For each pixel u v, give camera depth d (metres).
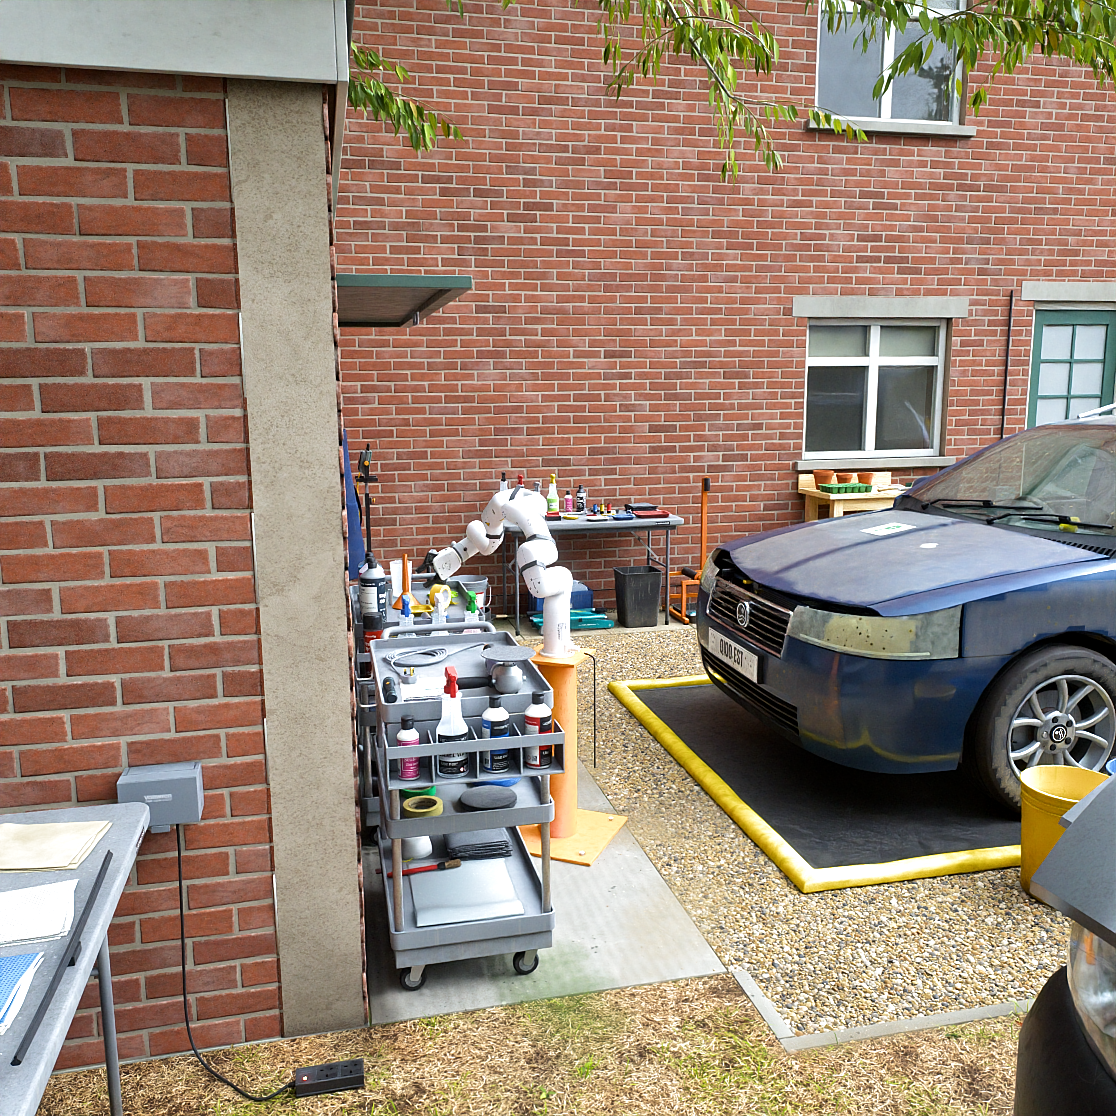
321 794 2.472
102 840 2.011
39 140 2.105
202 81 2.154
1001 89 7.376
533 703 2.565
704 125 6.928
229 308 2.242
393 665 2.977
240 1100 2.342
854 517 5.106
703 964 2.860
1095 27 3.546
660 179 6.919
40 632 2.263
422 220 6.609
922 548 4.150
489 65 6.545
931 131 7.253
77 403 2.203
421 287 3.164
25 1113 1.266
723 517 7.438
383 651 3.185
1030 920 3.089
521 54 6.579
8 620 2.246
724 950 2.937
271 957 2.516
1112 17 3.507
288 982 2.533
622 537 7.289
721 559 5.105
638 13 6.703
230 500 2.309
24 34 2.027
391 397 6.749
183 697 2.359
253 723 2.406
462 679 2.673
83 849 1.963
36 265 2.141
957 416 7.741
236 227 2.215
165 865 2.416
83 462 2.225
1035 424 8.003
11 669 2.264
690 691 5.371
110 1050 2.180
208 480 2.294
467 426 6.900
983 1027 2.580
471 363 6.833
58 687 2.291
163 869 2.416
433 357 6.770
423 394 6.797
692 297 7.108
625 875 3.378
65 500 2.231
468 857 3.127
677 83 6.836
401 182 6.539
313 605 2.391
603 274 6.936
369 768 3.516
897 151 7.274
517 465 7.021
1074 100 7.525
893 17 3.443
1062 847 1.361
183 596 2.320
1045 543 3.987
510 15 6.522
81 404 2.205
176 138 2.161
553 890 3.282
